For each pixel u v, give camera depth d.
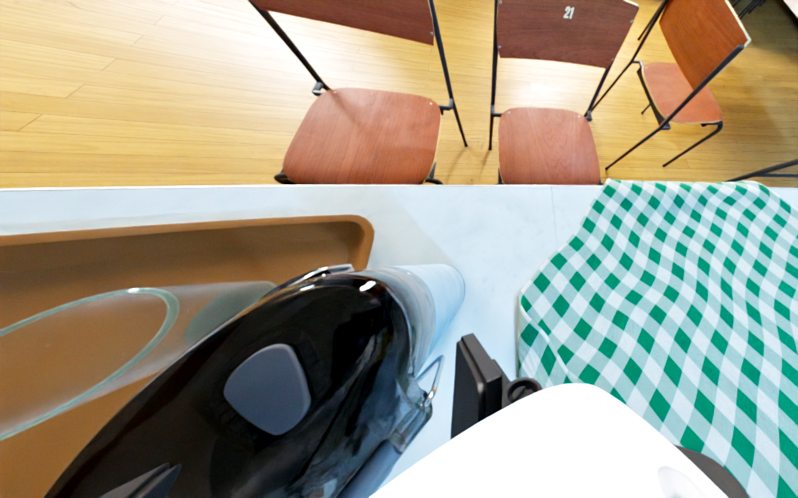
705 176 1.470
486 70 1.503
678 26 0.827
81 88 1.053
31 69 1.057
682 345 0.353
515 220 0.383
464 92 1.393
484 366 0.074
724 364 0.355
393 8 0.585
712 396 0.336
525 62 1.605
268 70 1.213
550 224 0.392
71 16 1.160
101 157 0.968
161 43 1.176
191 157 1.002
